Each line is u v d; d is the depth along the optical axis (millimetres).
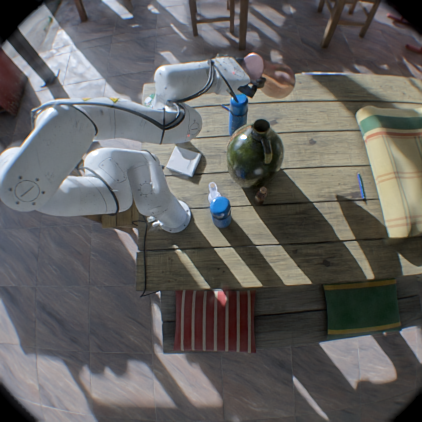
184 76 490
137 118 459
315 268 816
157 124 434
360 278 799
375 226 836
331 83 986
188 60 2001
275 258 832
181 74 486
